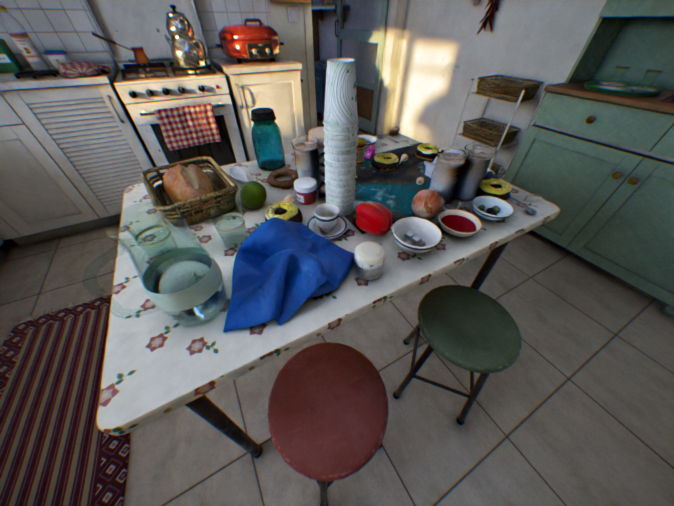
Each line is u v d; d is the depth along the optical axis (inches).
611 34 53.64
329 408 23.35
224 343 16.39
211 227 25.37
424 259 22.11
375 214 22.50
